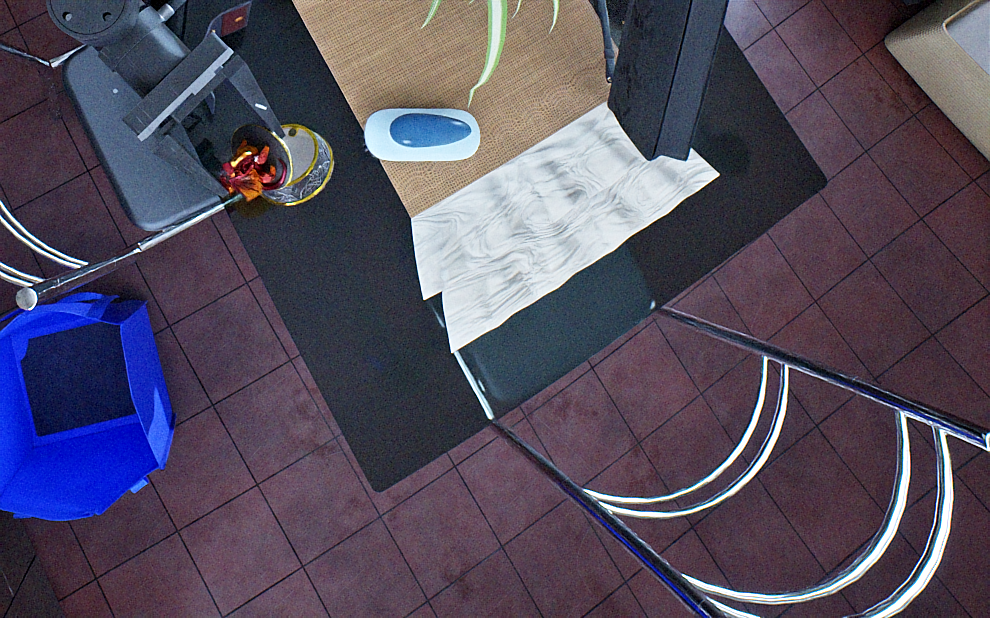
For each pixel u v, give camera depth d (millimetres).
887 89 1769
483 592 1372
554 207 897
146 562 1372
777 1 1841
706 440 1480
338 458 1454
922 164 1705
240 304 1556
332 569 1379
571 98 964
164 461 1139
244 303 1557
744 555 1410
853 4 1847
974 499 1468
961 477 1479
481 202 909
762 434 1487
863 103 1754
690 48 769
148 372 1322
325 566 1381
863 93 1763
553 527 1416
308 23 985
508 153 937
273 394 1495
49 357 1499
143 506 1408
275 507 1417
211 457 1447
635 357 1536
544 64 978
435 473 1447
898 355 1552
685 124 796
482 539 1405
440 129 859
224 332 1535
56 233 1590
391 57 974
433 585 1374
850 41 1811
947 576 1422
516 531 1412
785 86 1762
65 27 493
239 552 1385
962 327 1579
